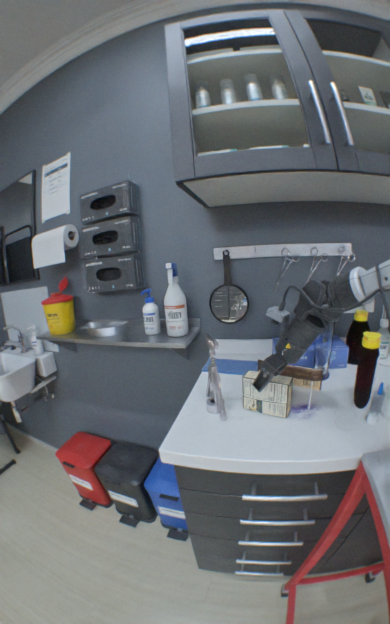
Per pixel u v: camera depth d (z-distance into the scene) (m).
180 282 0.878
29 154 0.953
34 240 0.891
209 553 0.522
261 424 0.462
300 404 0.508
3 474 1.053
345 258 0.676
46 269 1.050
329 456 0.332
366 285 0.285
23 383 0.946
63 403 1.232
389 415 0.367
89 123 0.831
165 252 0.869
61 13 0.414
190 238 0.834
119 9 0.519
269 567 0.484
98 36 0.661
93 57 0.735
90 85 0.782
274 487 0.390
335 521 0.303
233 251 0.791
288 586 0.408
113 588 0.499
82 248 0.964
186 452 0.402
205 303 0.870
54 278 1.045
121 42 0.683
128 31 0.653
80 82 0.789
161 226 0.852
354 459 0.312
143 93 0.742
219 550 0.504
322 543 0.320
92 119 0.823
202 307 0.876
